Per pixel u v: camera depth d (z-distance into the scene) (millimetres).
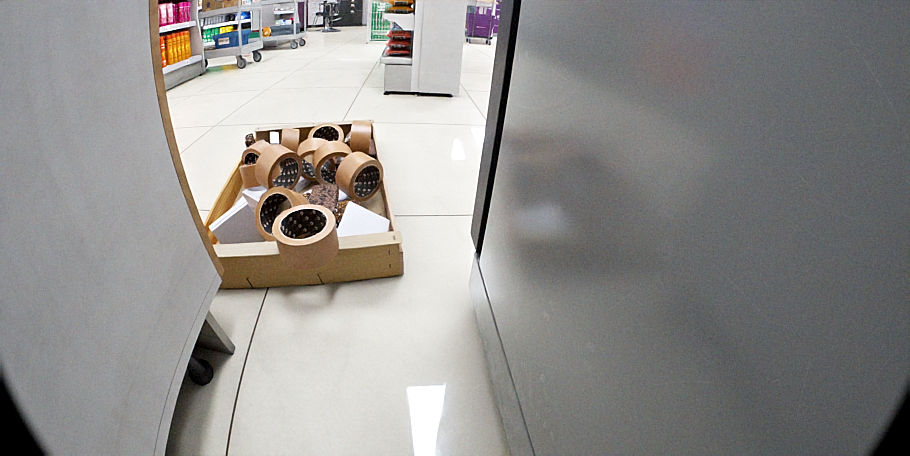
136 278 165
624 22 128
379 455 252
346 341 393
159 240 210
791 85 50
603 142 153
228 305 393
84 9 79
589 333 154
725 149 79
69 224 91
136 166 180
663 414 85
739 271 69
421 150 990
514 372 264
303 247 386
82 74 97
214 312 372
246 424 238
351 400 313
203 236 300
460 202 751
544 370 203
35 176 56
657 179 114
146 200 194
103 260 125
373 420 293
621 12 129
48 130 68
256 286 437
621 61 134
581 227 174
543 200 227
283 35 3143
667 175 108
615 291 137
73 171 98
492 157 365
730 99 75
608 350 134
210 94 1470
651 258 114
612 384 125
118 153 154
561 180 200
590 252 163
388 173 840
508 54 307
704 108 87
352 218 544
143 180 191
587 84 166
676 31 96
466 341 420
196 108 1237
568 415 159
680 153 101
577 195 180
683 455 65
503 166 321
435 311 466
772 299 54
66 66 77
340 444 255
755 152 66
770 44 55
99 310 106
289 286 462
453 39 1442
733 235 74
